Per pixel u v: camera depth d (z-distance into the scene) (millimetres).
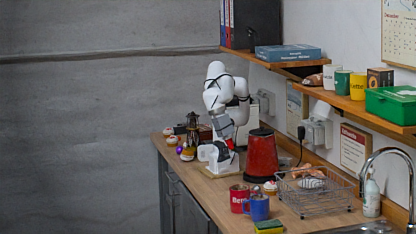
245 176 2989
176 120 4058
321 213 2527
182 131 3851
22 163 3752
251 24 3416
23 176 3772
